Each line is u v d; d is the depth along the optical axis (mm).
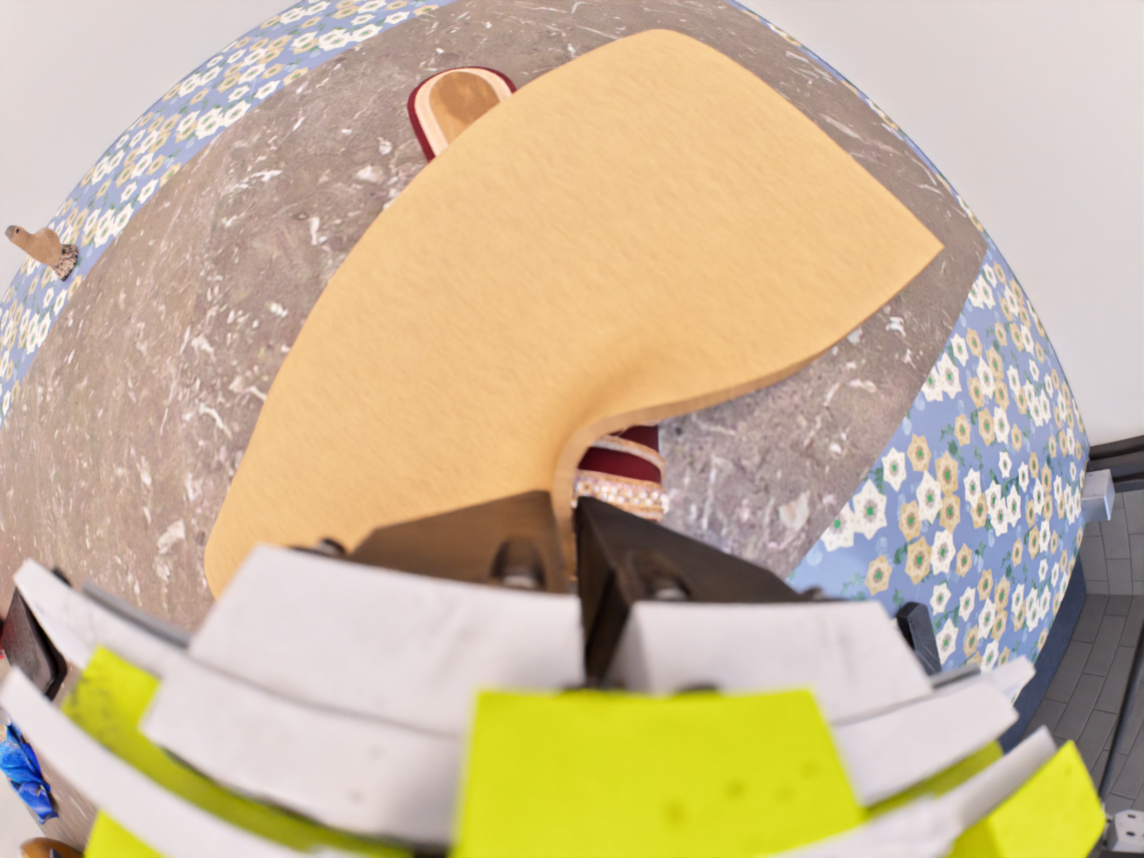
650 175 117
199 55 205
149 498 165
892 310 218
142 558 159
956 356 223
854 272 99
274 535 133
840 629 52
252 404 179
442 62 220
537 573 67
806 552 191
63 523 152
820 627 52
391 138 207
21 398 155
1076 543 220
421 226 123
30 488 149
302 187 198
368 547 59
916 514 203
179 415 173
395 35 224
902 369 212
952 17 127
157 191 191
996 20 94
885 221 98
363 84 213
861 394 206
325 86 212
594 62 115
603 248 125
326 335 129
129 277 180
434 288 128
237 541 134
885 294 96
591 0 246
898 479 204
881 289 96
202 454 172
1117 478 193
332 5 235
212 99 209
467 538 71
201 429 174
